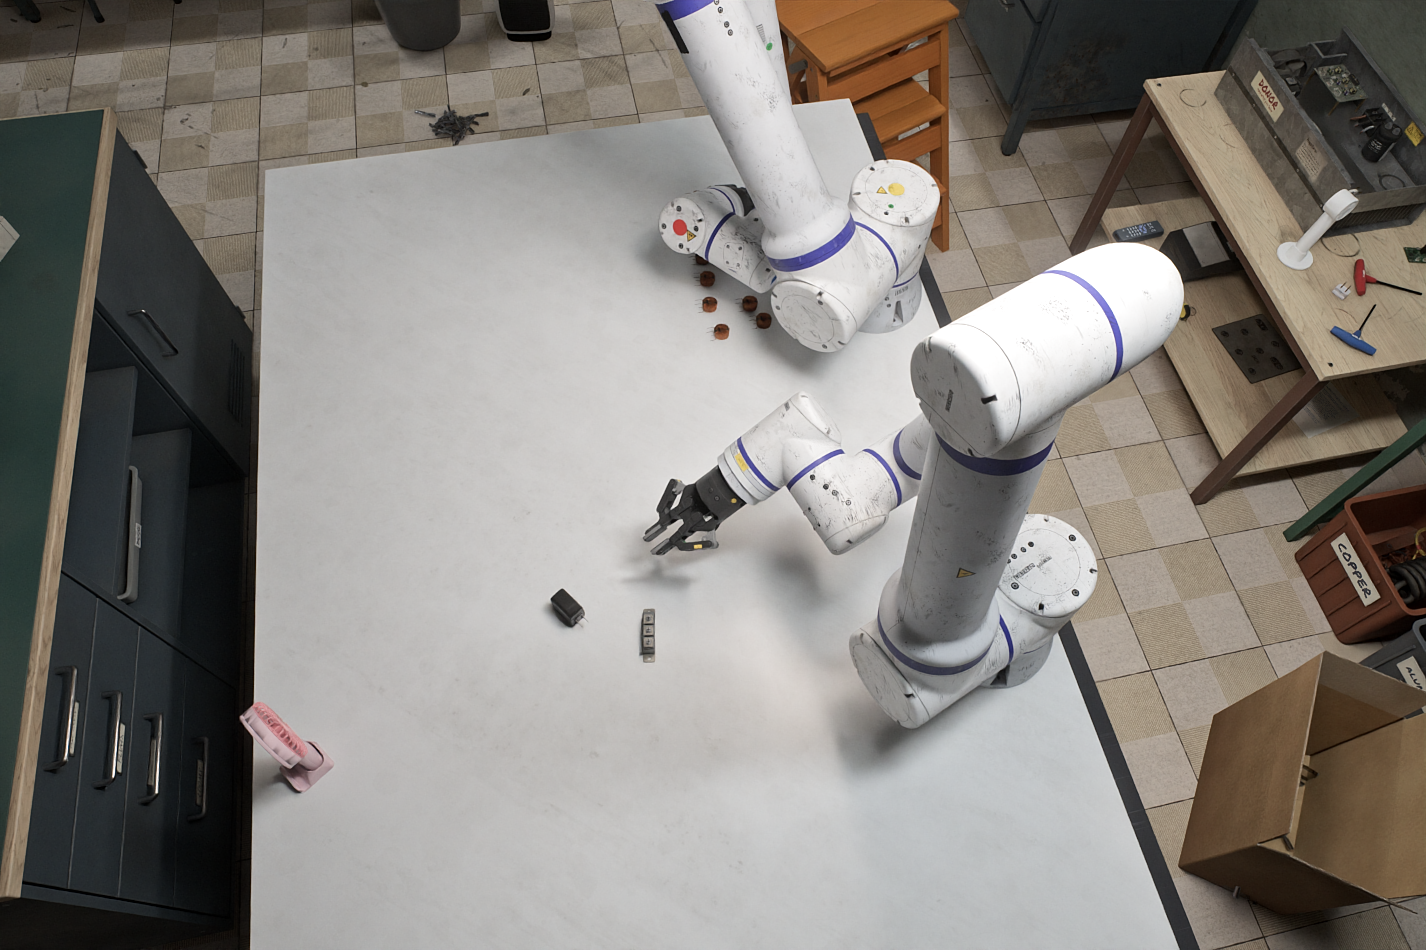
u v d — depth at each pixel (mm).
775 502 1706
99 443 1851
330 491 1683
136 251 1962
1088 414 2691
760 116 1432
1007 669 1533
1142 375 2763
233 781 2032
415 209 2003
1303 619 2419
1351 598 2307
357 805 1435
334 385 1788
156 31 3307
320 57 3274
